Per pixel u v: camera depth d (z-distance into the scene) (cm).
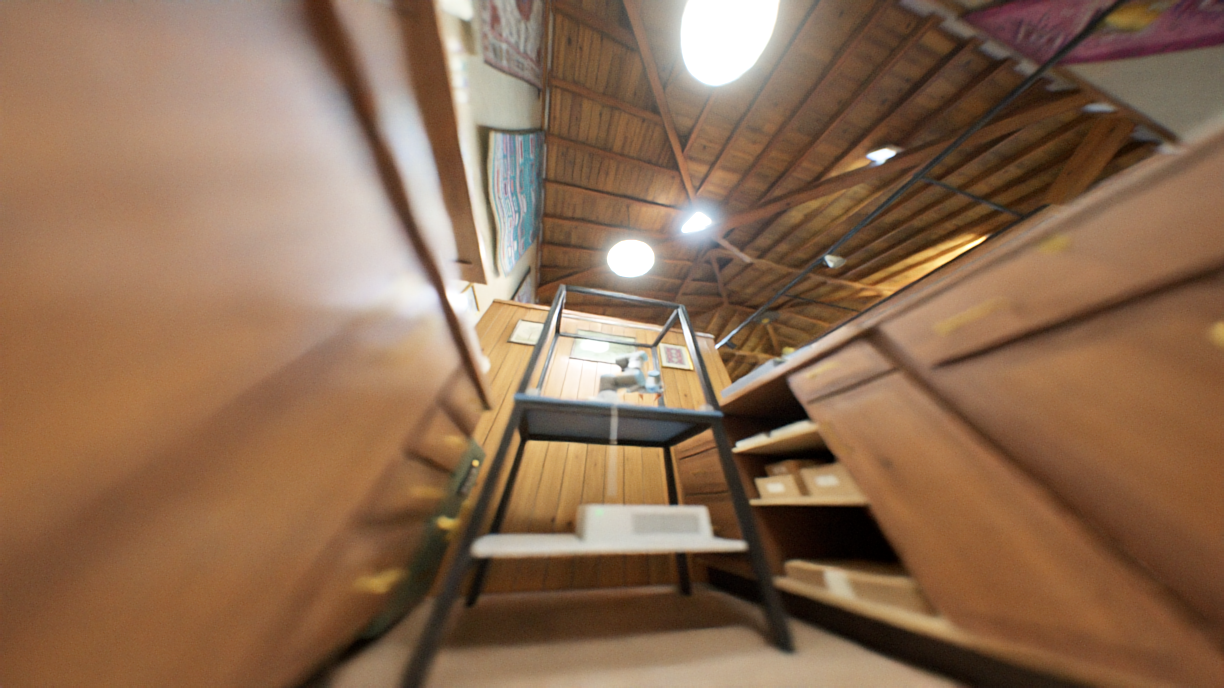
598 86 243.9
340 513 34.1
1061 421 41.3
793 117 261.2
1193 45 149.5
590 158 294.7
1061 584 38.2
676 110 270.5
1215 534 30.4
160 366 15.7
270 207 19.0
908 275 493.6
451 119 79.9
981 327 52.0
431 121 80.3
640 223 384.7
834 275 509.7
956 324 55.5
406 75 71.8
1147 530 33.9
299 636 32.4
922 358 59.4
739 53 113.1
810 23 202.4
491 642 61.9
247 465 21.8
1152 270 37.6
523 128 197.7
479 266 128.0
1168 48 156.1
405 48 67.6
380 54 22.4
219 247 16.9
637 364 117.9
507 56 138.6
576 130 269.2
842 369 75.5
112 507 15.4
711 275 531.7
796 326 672.5
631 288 508.9
